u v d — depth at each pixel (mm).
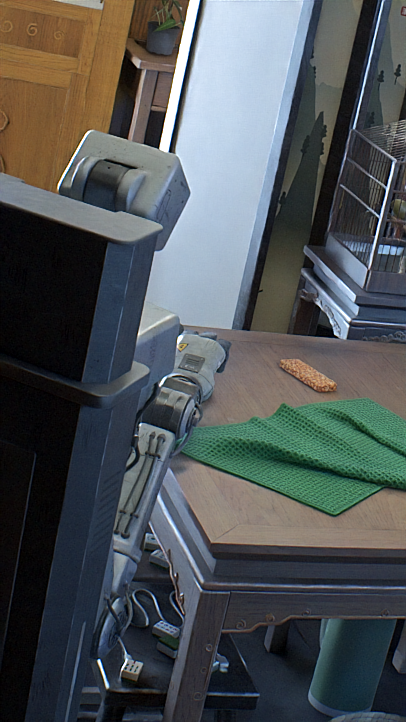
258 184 3373
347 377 2882
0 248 1621
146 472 2238
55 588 1635
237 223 3421
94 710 2906
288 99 3297
